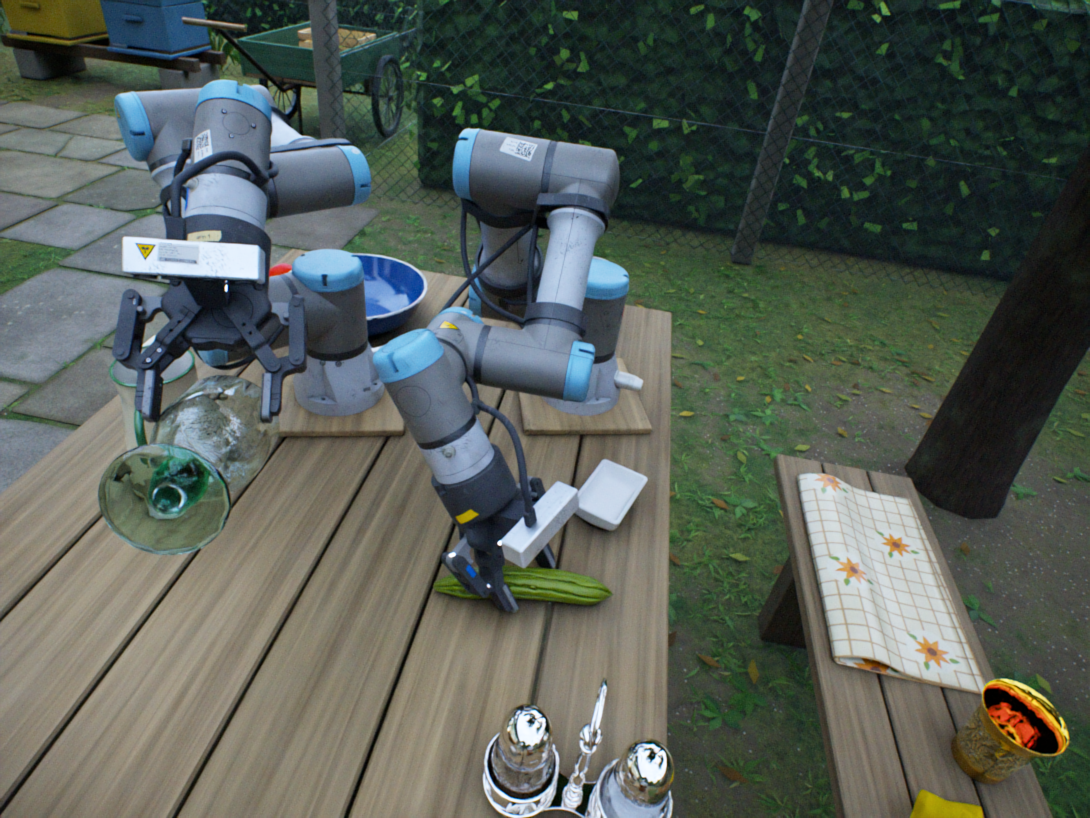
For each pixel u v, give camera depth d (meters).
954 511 2.016
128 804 0.521
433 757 0.575
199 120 0.554
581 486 0.871
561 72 3.323
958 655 1.066
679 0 3.056
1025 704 0.894
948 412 1.989
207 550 0.727
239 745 0.566
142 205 3.229
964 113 3.127
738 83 3.218
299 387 0.913
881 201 3.427
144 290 2.582
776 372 2.570
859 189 3.362
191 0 4.700
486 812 0.544
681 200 3.601
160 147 0.740
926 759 0.924
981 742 0.877
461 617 0.692
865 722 0.961
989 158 2.902
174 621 0.654
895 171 3.312
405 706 0.609
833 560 1.174
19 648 0.614
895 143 3.255
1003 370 1.815
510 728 0.492
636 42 3.188
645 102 3.340
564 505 0.615
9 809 0.509
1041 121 3.091
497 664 0.653
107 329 2.344
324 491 0.817
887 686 1.013
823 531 1.235
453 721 0.603
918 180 3.337
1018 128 3.125
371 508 0.802
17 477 1.745
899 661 1.037
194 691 0.600
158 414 0.513
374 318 1.028
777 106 2.936
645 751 0.482
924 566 1.218
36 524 0.731
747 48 2.812
